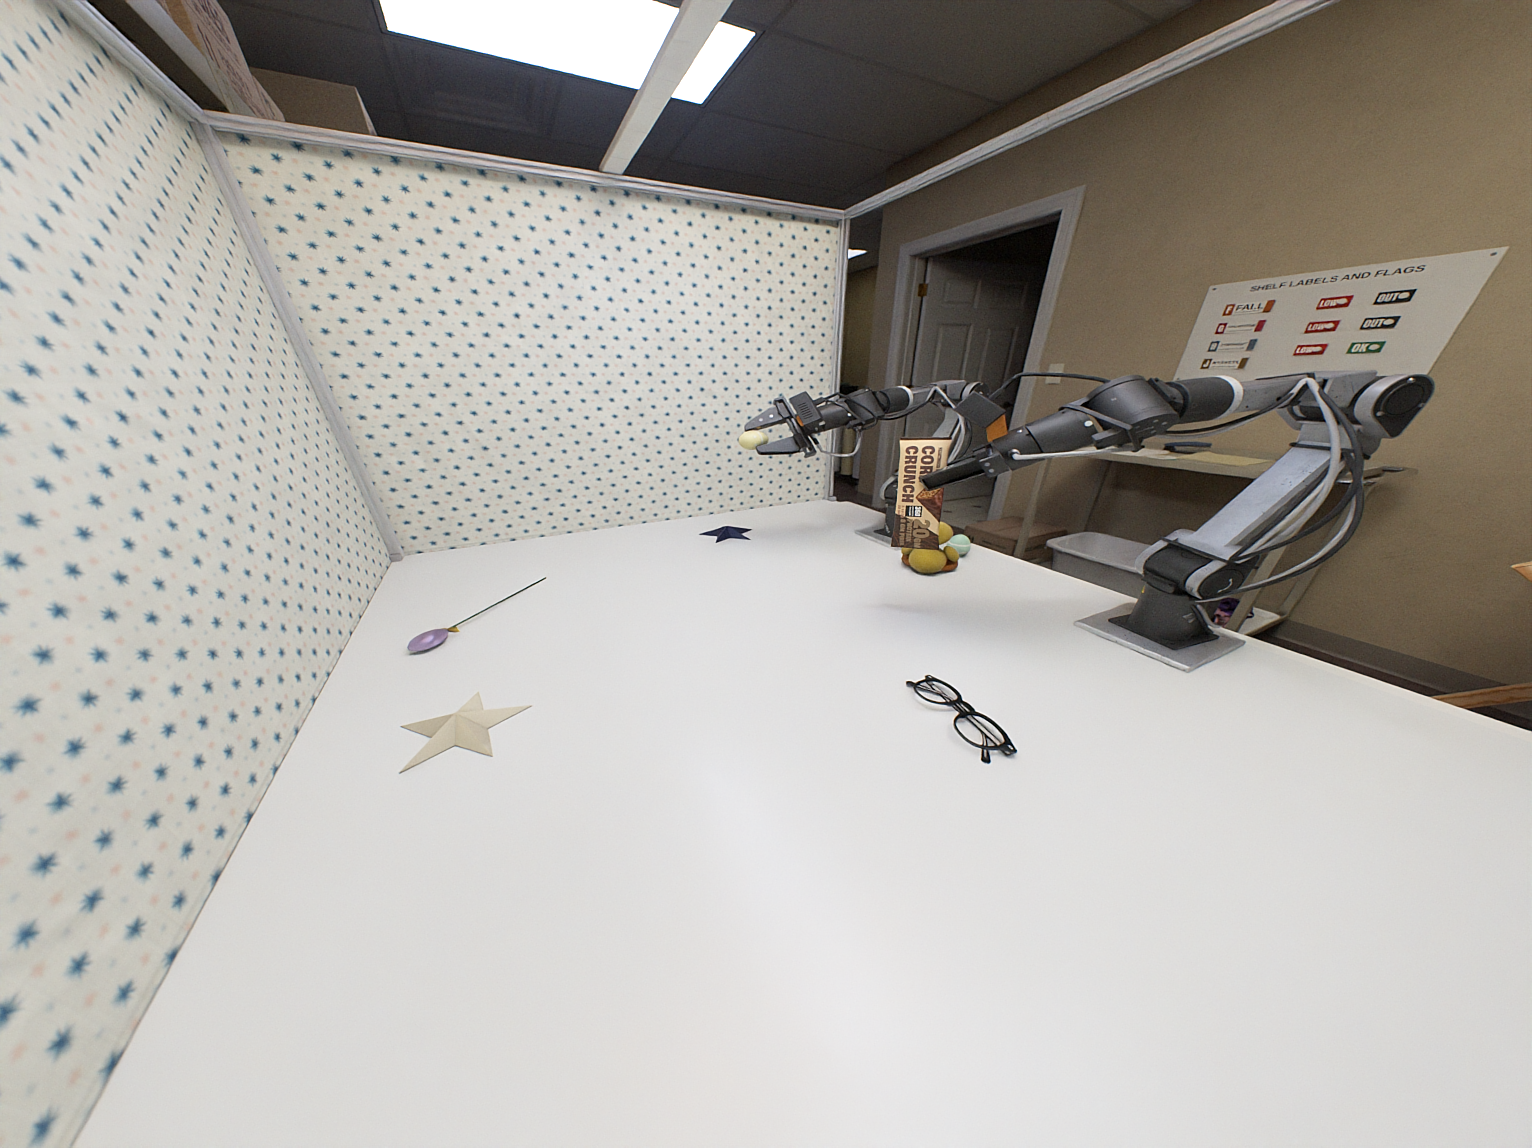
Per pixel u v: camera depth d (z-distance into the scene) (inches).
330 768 18.11
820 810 16.11
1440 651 58.62
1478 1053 10.20
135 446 15.67
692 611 29.99
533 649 25.96
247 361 24.66
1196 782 17.03
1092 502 87.12
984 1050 10.34
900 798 16.53
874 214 143.26
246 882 14.01
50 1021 9.41
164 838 12.83
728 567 36.89
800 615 29.32
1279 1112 9.42
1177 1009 10.96
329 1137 9.25
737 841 15.07
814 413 30.92
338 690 22.70
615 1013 11.01
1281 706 20.84
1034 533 91.48
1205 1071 9.99
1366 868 14.02
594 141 97.37
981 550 40.10
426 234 32.19
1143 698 21.46
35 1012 9.22
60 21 17.87
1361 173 54.97
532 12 63.09
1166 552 24.91
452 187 31.73
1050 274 85.92
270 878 14.11
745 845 14.93
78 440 13.65
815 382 49.78
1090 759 18.10
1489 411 51.66
